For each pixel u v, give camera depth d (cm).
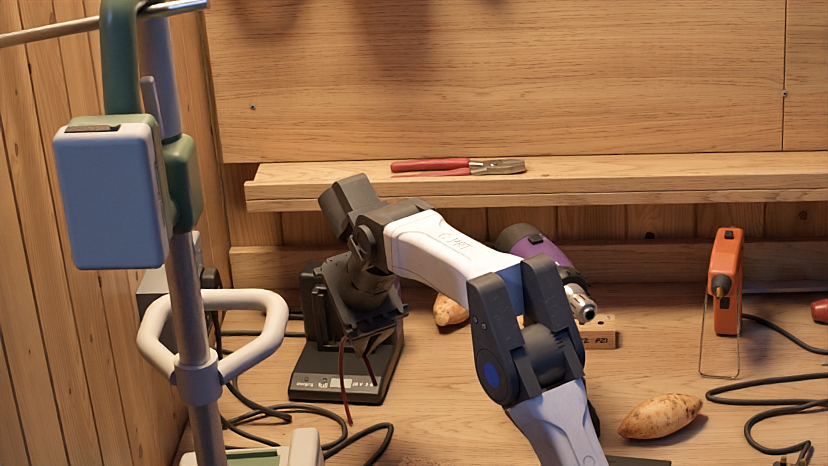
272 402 222.1
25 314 159.0
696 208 239.8
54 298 167.7
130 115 138.5
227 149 236.4
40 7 164.2
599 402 217.5
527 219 242.3
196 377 165.0
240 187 243.1
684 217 240.4
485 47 226.3
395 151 234.7
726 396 216.8
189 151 155.2
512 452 209.1
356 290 192.6
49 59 167.0
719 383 219.5
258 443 214.0
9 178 155.1
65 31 146.5
